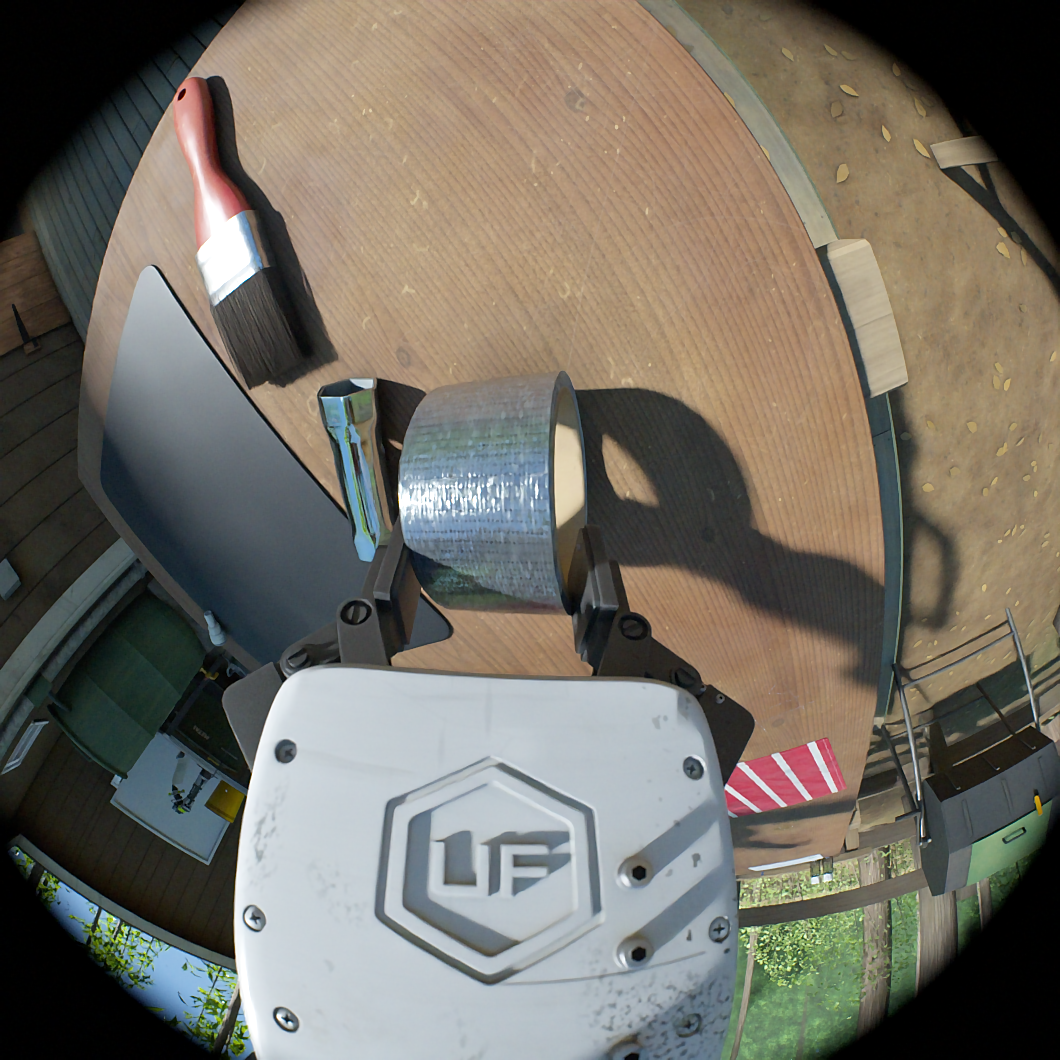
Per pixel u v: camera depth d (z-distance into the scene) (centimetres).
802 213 54.3
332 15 6.4
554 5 6.4
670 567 22.5
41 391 88.1
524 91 9.6
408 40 8.0
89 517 107.8
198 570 36.3
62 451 98.6
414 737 6.9
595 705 7.8
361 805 5.7
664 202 11.8
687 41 35.2
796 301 12.7
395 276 15.7
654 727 7.5
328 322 17.6
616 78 8.7
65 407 100.5
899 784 128.5
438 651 33.1
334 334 18.0
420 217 13.8
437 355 17.9
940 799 73.3
